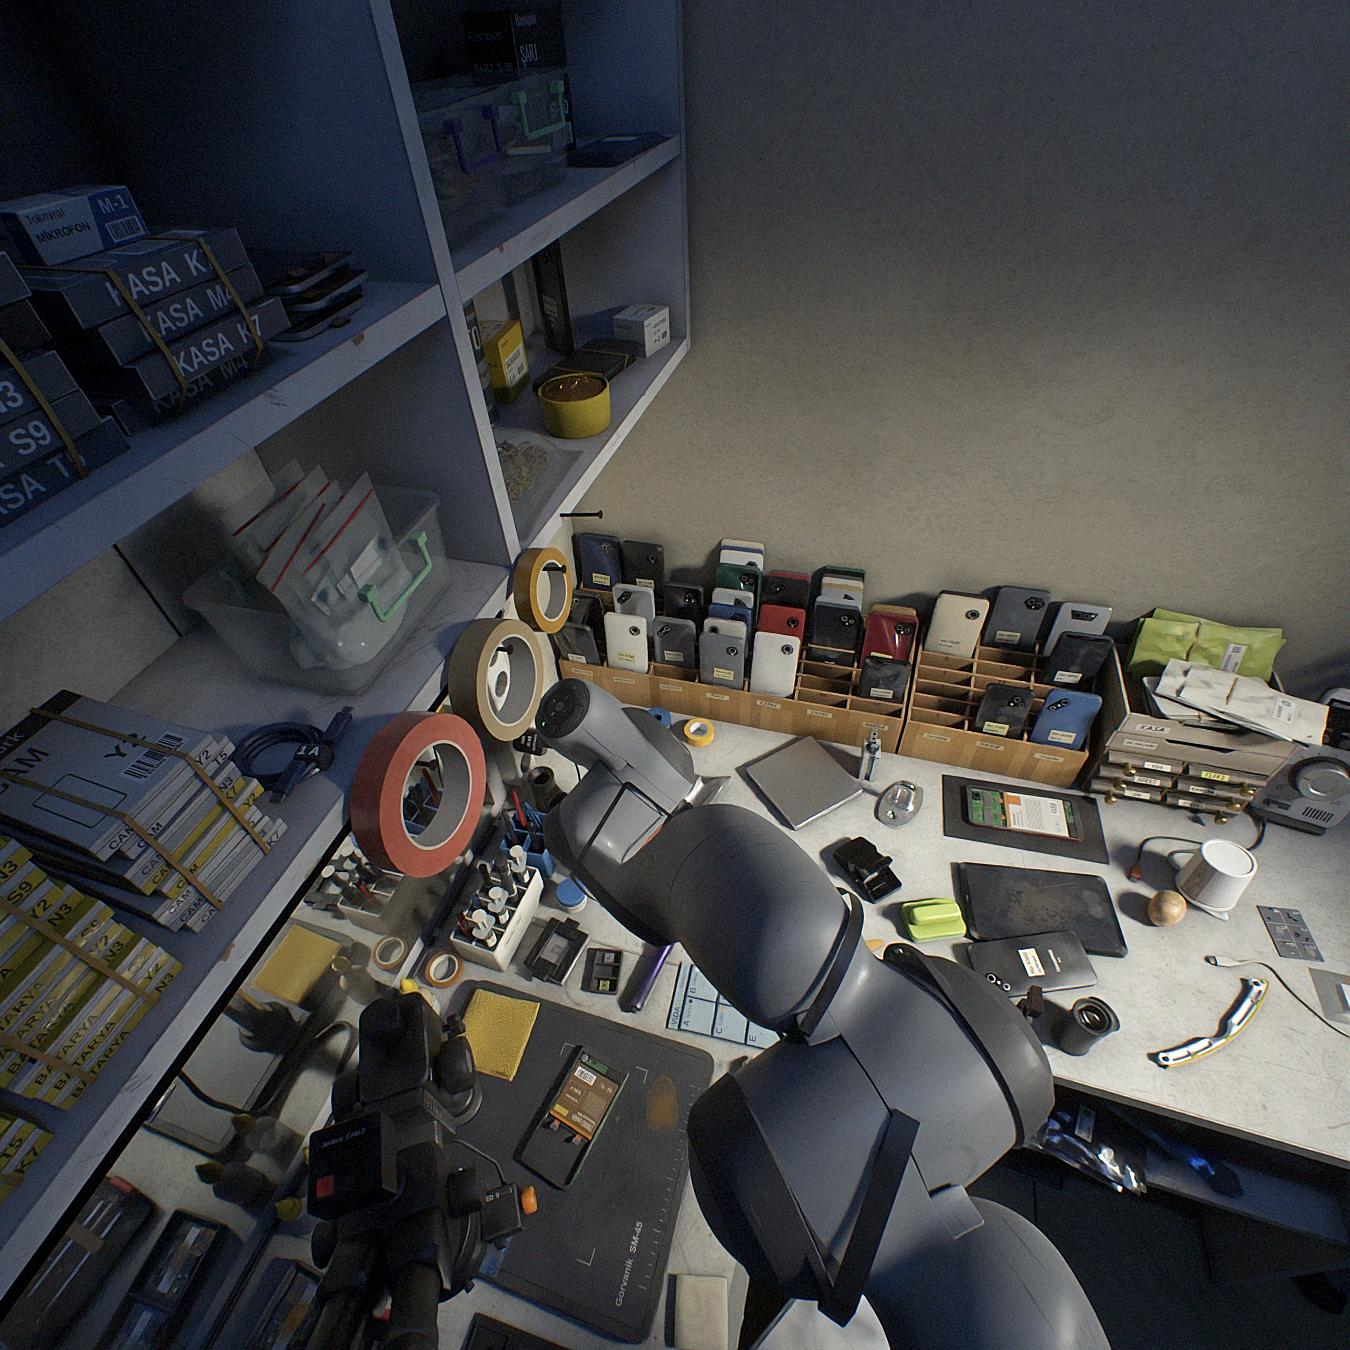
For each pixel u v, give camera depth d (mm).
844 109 773
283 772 448
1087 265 803
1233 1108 824
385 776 444
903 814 1131
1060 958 943
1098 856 1059
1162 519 972
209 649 565
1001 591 1110
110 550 511
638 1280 739
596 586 1353
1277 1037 874
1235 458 893
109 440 299
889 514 1092
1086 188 757
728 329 973
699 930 441
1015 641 1154
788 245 880
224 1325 748
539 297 938
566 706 717
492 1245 766
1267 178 710
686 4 753
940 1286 334
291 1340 732
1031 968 938
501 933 976
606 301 977
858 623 1162
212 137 435
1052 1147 1087
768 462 1093
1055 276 819
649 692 1307
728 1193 360
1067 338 858
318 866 468
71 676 501
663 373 910
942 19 702
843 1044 395
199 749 362
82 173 453
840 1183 355
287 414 359
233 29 390
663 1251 754
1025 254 813
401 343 431
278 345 391
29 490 272
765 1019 408
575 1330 727
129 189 477
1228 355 821
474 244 519
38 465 274
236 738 493
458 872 1093
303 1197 782
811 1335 752
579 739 707
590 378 781
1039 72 707
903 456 1021
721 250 907
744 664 1247
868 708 1196
